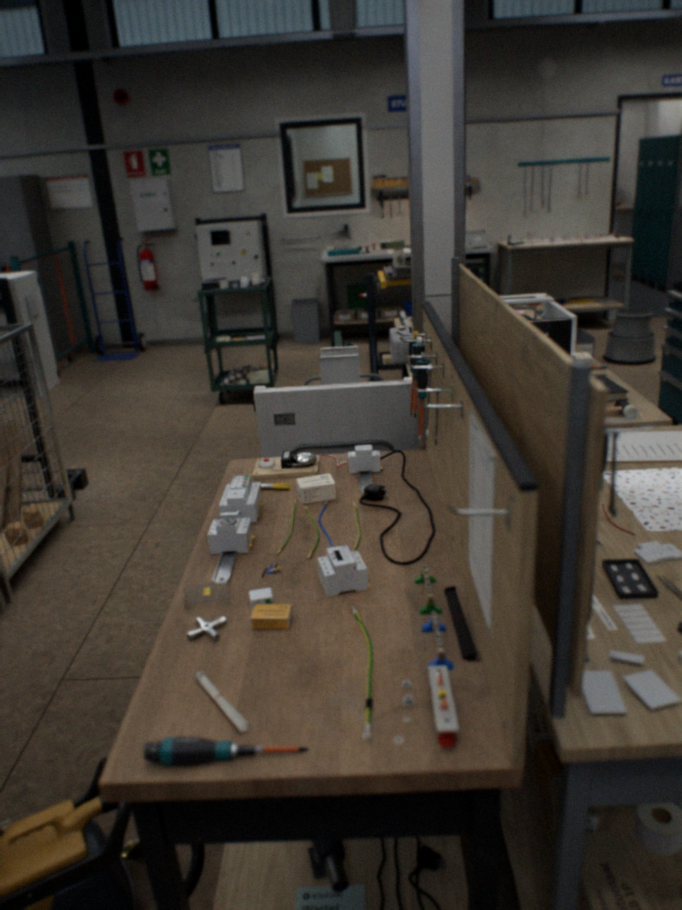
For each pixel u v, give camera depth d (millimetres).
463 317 1776
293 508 1764
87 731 2268
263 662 1214
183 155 6838
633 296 8488
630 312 5769
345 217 7047
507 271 6732
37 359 3396
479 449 1090
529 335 1098
